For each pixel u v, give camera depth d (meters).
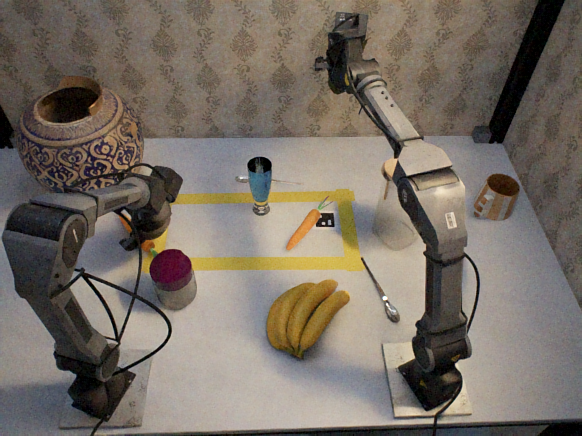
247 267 1.135
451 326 0.827
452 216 0.752
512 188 1.248
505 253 1.177
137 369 0.961
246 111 1.364
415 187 0.754
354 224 1.226
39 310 0.695
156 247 1.167
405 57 1.258
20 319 1.038
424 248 1.182
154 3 1.129
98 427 0.896
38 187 1.286
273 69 1.269
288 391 0.950
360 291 1.100
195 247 1.170
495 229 1.225
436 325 0.818
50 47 1.200
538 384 0.969
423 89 1.333
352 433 1.513
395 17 1.177
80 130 1.069
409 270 1.140
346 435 1.509
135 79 1.275
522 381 0.972
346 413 0.925
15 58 1.218
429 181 0.759
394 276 1.128
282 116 1.382
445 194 0.752
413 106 1.374
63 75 1.258
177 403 0.931
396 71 1.288
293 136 1.437
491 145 1.432
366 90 0.881
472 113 1.400
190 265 1.012
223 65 1.255
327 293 1.016
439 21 1.189
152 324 1.037
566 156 1.126
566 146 1.125
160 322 1.040
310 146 1.412
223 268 1.132
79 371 0.824
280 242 1.185
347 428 0.917
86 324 0.767
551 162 1.186
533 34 1.183
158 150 1.388
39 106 1.196
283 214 1.243
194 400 0.935
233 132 1.417
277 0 1.135
